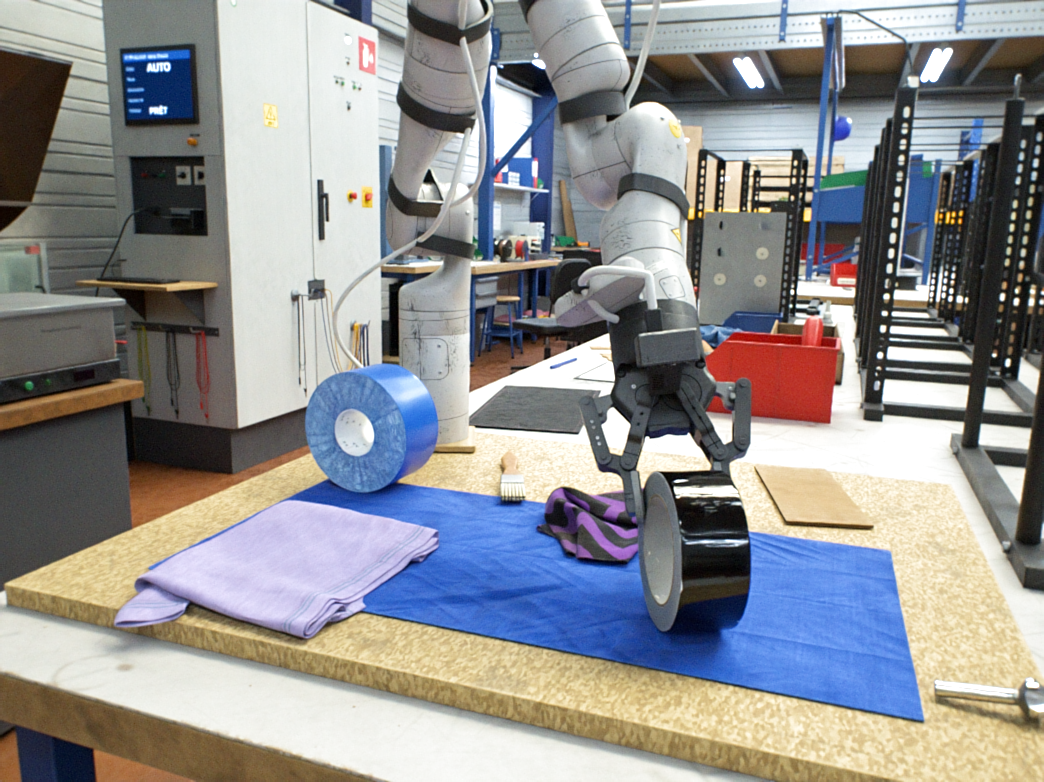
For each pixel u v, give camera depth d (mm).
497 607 641
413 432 879
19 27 3713
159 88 3581
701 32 7008
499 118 8783
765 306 2516
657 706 518
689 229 10732
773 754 475
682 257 700
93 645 613
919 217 5000
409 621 622
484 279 6907
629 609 643
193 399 3848
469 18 836
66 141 3994
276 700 548
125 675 574
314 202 4160
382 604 644
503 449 1102
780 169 9263
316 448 921
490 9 861
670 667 560
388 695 556
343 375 888
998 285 1113
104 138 4186
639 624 619
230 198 3603
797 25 6741
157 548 748
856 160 9900
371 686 563
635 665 566
